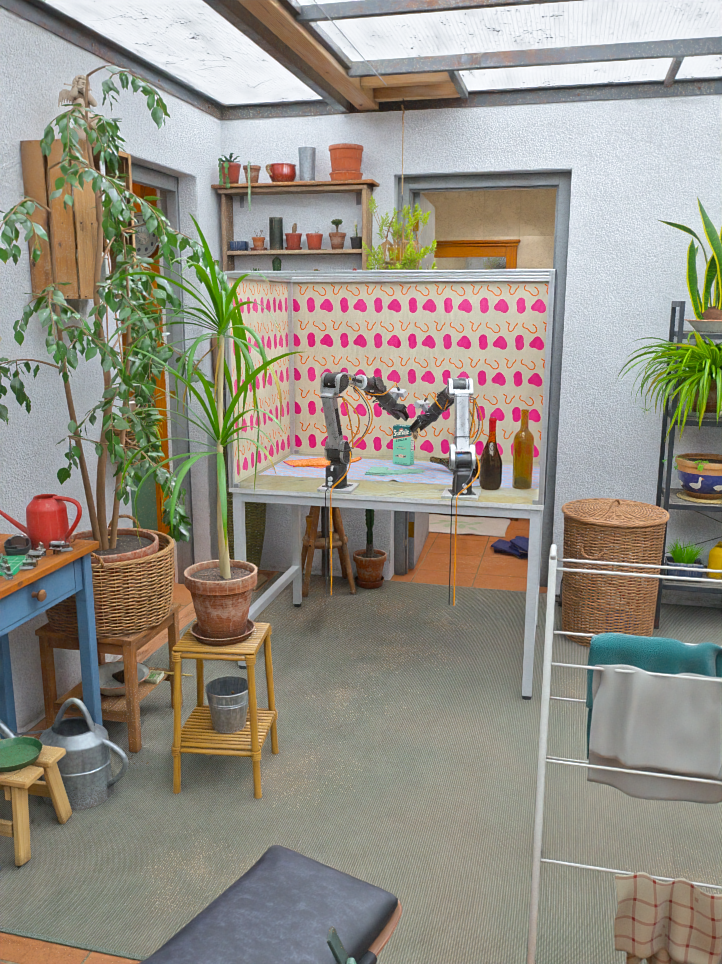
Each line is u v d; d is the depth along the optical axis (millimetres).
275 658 3521
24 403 2820
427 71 3358
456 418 3079
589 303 3985
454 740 2866
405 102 3991
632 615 3563
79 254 2752
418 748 2815
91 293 2797
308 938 1414
